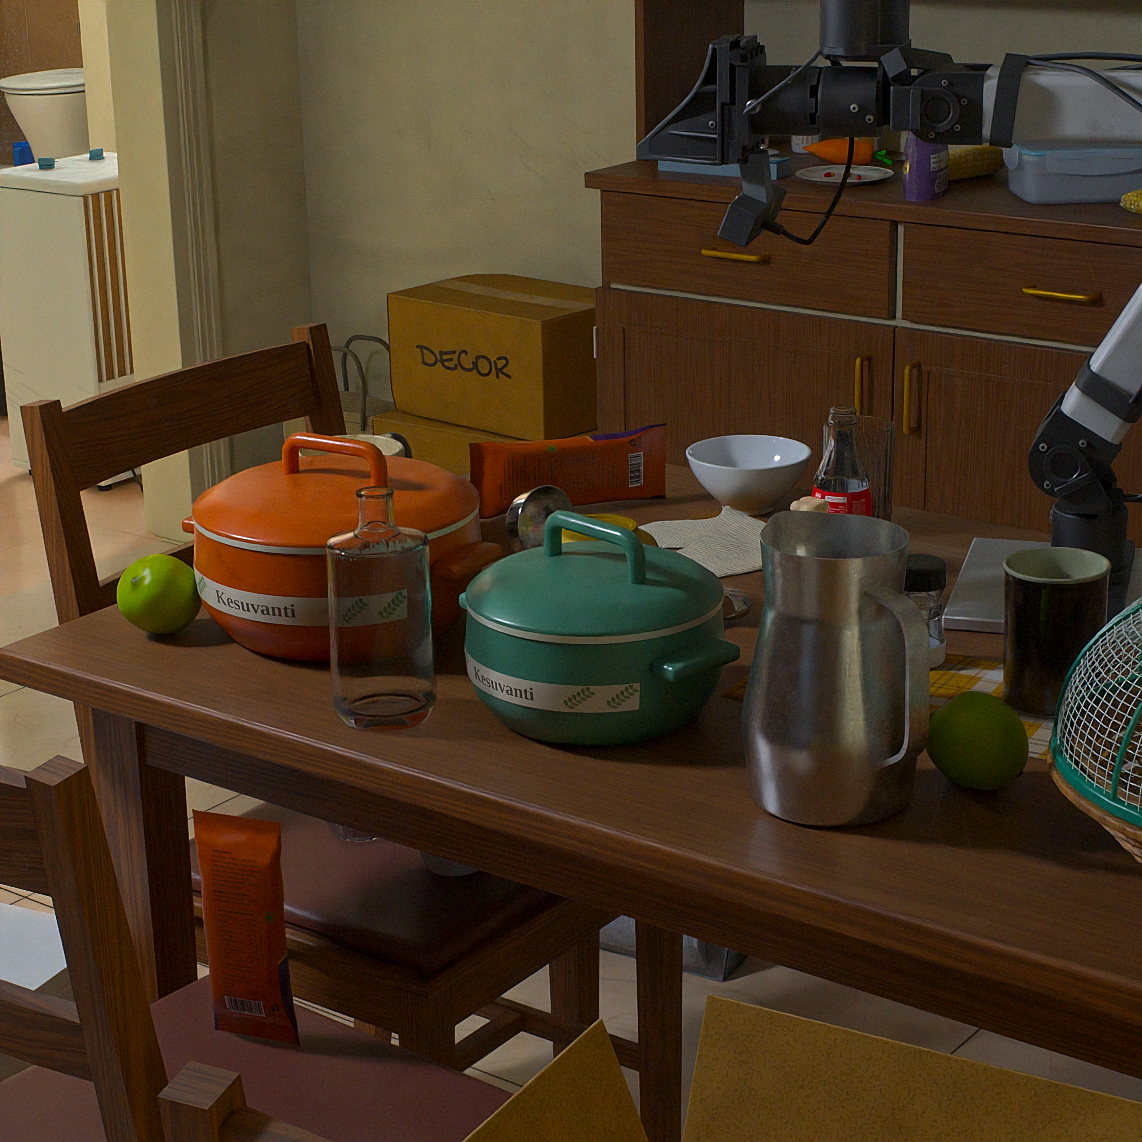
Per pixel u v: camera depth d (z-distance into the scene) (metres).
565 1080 1.399
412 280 4.666
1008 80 1.893
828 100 1.942
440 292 4.326
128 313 5.009
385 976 2.075
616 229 3.800
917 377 3.540
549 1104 1.382
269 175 4.684
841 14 1.918
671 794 1.671
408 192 4.612
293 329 2.440
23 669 1.961
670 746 1.752
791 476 2.252
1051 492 1.988
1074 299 3.316
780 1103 1.431
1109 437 1.960
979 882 1.530
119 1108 1.449
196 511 1.953
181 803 2.042
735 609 1.983
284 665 1.927
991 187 3.583
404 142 4.584
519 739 1.771
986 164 3.651
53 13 8.989
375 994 2.101
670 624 1.716
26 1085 1.858
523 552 1.832
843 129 1.954
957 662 1.895
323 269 4.802
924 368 3.526
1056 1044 1.518
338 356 4.841
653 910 1.695
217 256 4.609
